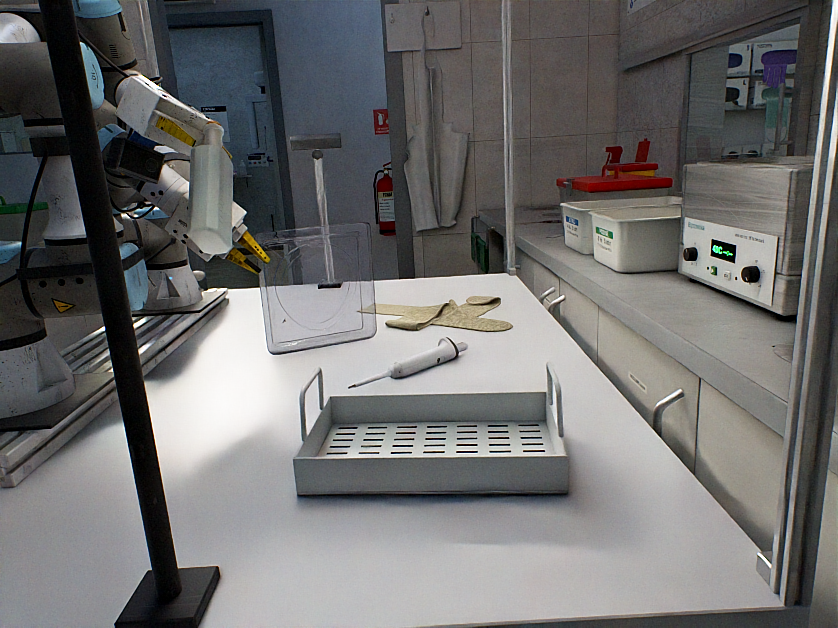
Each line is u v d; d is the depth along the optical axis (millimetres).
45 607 490
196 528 582
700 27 1935
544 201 2754
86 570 531
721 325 901
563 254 1544
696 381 861
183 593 477
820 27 1415
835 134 362
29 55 680
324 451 701
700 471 868
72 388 823
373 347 1089
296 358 1055
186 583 489
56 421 737
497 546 529
